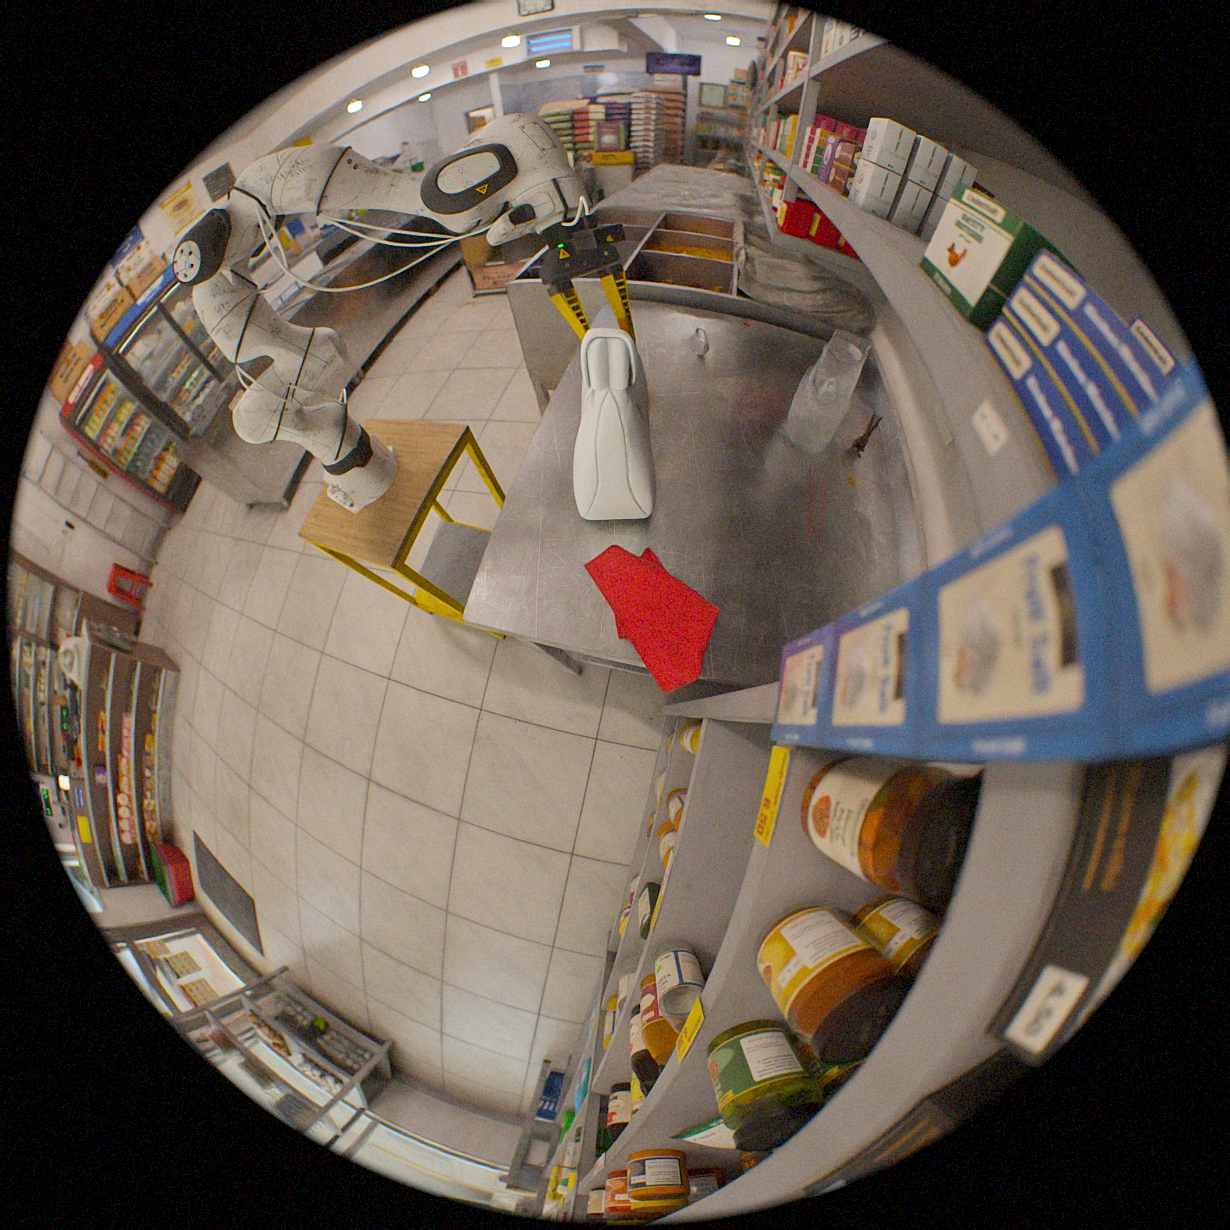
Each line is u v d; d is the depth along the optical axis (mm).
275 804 1113
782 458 584
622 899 954
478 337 1946
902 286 123
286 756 1193
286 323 308
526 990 925
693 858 459
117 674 707
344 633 1371
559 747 1247
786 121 303
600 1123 195
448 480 1584
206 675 1290
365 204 200
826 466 581
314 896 983
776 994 122
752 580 518
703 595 513
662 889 458
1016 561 56
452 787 1196
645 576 495
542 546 537
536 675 1322
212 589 1459
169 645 1339
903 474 527
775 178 542
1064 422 50
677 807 640
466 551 1196
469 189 197
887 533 542
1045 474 62
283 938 845
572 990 933
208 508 1679
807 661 180
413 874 1077
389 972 891
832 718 140
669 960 363
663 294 731
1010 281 55
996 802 60
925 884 93
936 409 430
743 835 467
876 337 629
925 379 460
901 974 83
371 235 1516
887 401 576
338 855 1072
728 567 525
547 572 525
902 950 114
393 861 1089
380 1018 759
